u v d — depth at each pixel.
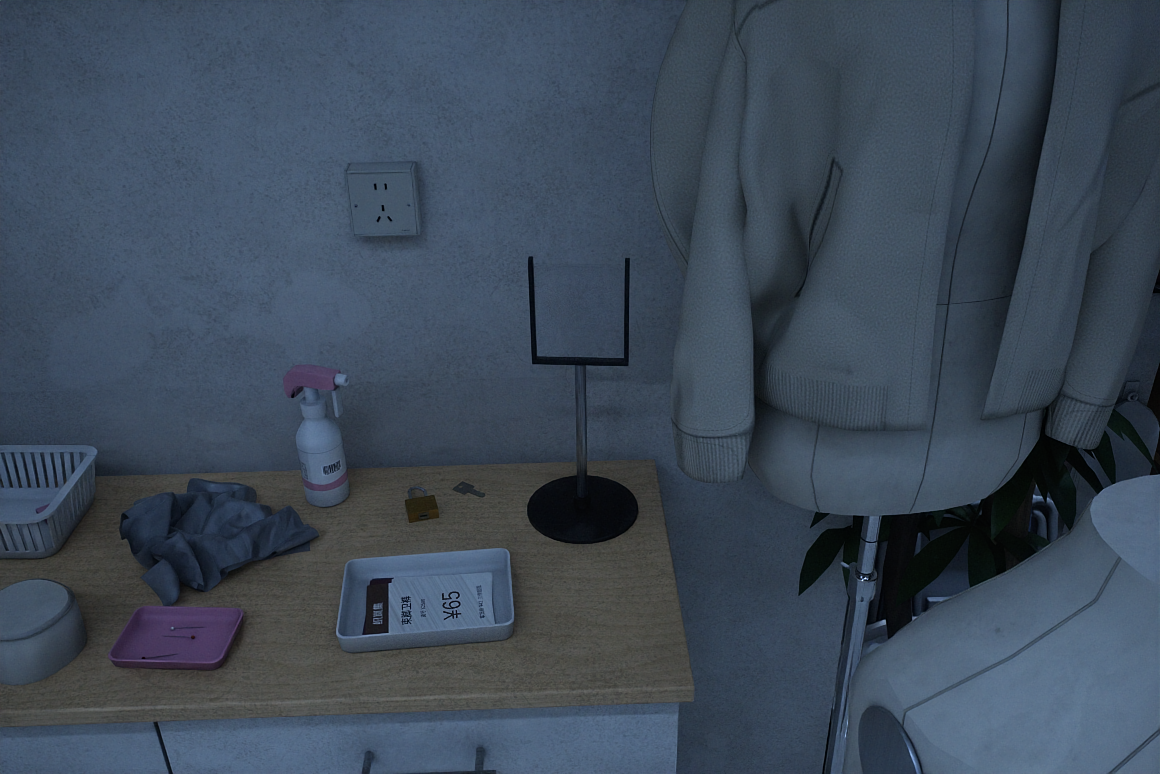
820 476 1.138
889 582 1.667
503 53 1.262
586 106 1.297
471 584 1.287
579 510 1.410
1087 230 0.973
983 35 0.890
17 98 1.267
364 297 1.413
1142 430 2.197
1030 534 1.686
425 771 1.238
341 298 1.413
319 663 1.184
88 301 1.401
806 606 1.714
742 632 1.737
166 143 1.301
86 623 1.245
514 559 1.338
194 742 1.201
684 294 1.067
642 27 1.253
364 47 1.253
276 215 1.352
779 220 0.999
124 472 1.537
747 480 1.585
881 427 1.044
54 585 1.210
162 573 1.254
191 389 1.473
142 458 1.526
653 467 1.514
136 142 1.299
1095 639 0.479
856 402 1.032
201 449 1.523
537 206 1.359
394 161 1.322
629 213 1.368
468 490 1.467
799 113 0.959
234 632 1.204
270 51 1.251
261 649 1.204
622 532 1.381
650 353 1.472
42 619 1.161
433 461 1.548
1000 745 0.464
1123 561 0.485
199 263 1.381
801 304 1.020
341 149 1.312
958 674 0.494
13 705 1.135
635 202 1.361
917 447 1.113
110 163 1.311
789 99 0.950
